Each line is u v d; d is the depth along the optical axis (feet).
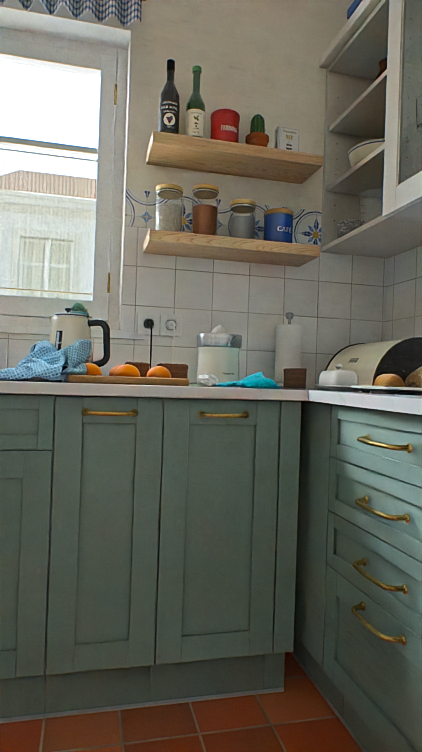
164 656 4.644
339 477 4.521
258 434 4.849
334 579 4.488
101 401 4.518
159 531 4.656
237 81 6.813
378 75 6.446
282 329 6.483
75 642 4.491
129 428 4.599
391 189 5.313
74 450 4.464
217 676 4.977
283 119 6.962
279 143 6.521
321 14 7.090
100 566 4.540
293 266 6.951
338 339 7.125
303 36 7.029
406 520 3.502
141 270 6.502
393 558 3.659
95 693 4.712
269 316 6.894
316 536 4.859
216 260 6.726
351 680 4.154
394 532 3.659
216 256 6.529
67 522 4.451
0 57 6.563
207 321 6.698
